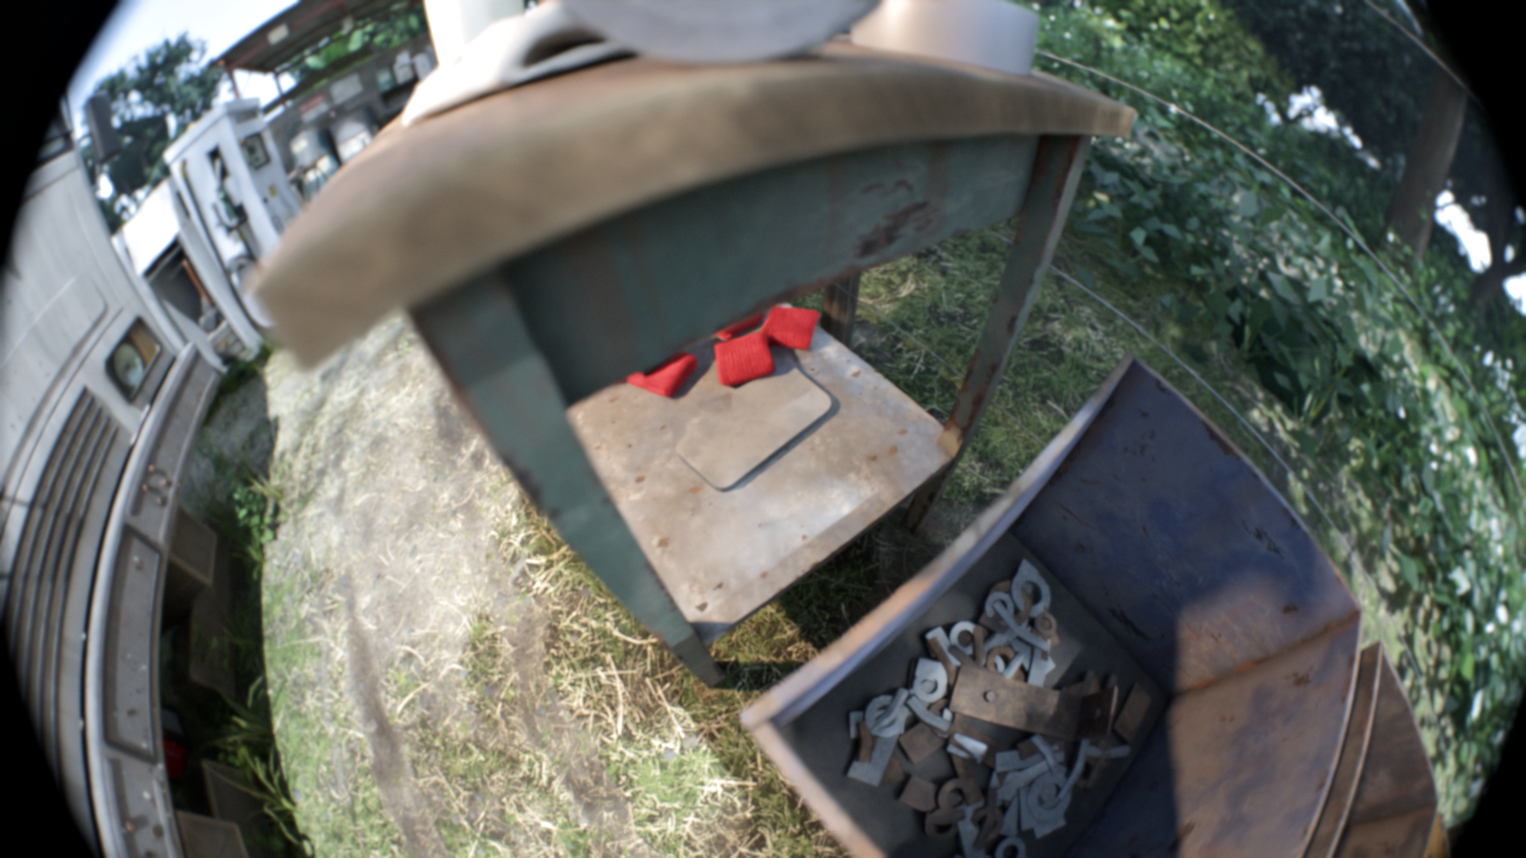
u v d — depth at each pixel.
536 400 0.176
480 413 0.161
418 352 1.380
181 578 0.463
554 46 0.164
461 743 0.651
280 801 0.416
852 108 0.136
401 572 0.867
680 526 0.647
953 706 0.535
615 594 0.323
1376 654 0.149
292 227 0.077
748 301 0.272
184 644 0.436
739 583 0.595
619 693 0.747
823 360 0.852
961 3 0.164
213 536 0.636
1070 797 0.435
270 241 1.262
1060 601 0.645
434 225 0.085
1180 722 0.427
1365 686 0.143
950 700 0.543
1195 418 0.362
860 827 0.465
